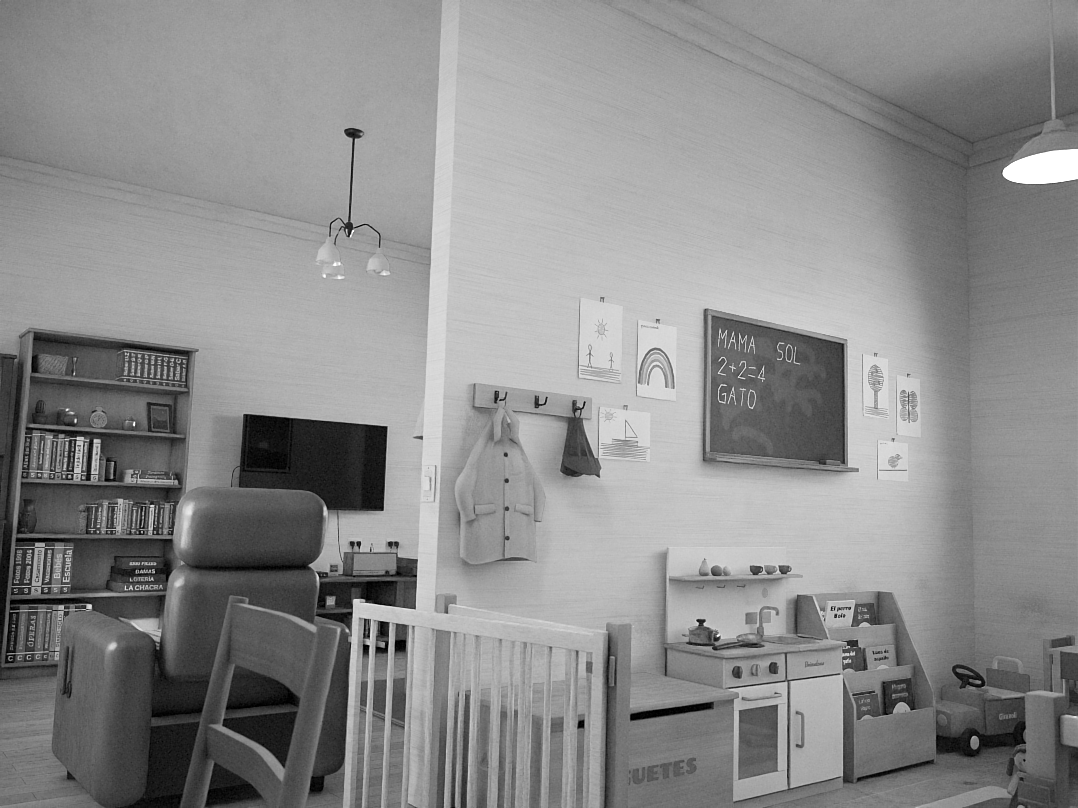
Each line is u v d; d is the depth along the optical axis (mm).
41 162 5896
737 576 3720
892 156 4803
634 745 2889
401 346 7469
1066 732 1515
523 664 2507
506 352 3265
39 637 5511
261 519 3190
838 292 4448
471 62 3257
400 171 5861
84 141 5527
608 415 3524
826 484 4296
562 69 3505
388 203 6486
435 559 3047
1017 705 4523
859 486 4446
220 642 1390
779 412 4113
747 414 3986
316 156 5652
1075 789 3803
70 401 5974
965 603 4939
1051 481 4735
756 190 4135
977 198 5177
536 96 3421
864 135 4664
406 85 4664
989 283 5080
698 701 3046
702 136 3946
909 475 4704
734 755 3347
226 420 6592
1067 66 4267
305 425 6829
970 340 5137
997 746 4503
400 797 3427
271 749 3357
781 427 4115
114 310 6195
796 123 4339
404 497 7395
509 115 3341
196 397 6478
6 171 5841
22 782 3467
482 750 2920
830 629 4045
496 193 3284
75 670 3335
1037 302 4869
